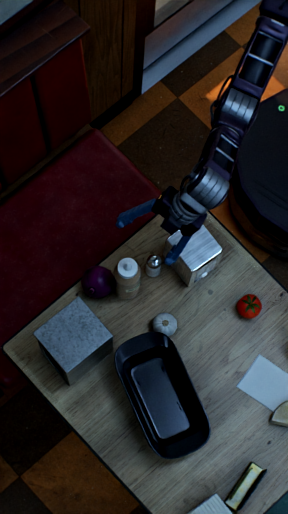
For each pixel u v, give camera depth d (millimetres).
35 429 2953
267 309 2309
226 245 2352
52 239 2647
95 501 2896
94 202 2681
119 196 2689
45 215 2667
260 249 3140
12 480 2906
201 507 2029
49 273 2620
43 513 2881
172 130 3251
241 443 2216
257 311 2267
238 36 3363
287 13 2091
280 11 2093
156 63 3317
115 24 2669
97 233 2656
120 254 2338
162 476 2189
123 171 2710
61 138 2680
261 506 2175
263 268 2338
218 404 2241
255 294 2319
